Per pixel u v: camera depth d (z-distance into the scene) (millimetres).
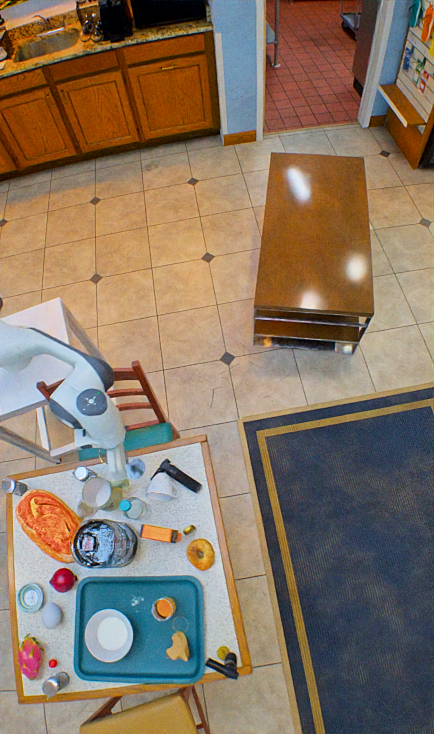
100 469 1350
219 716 1601
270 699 1616
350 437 2077
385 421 2097
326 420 2125
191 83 2691
